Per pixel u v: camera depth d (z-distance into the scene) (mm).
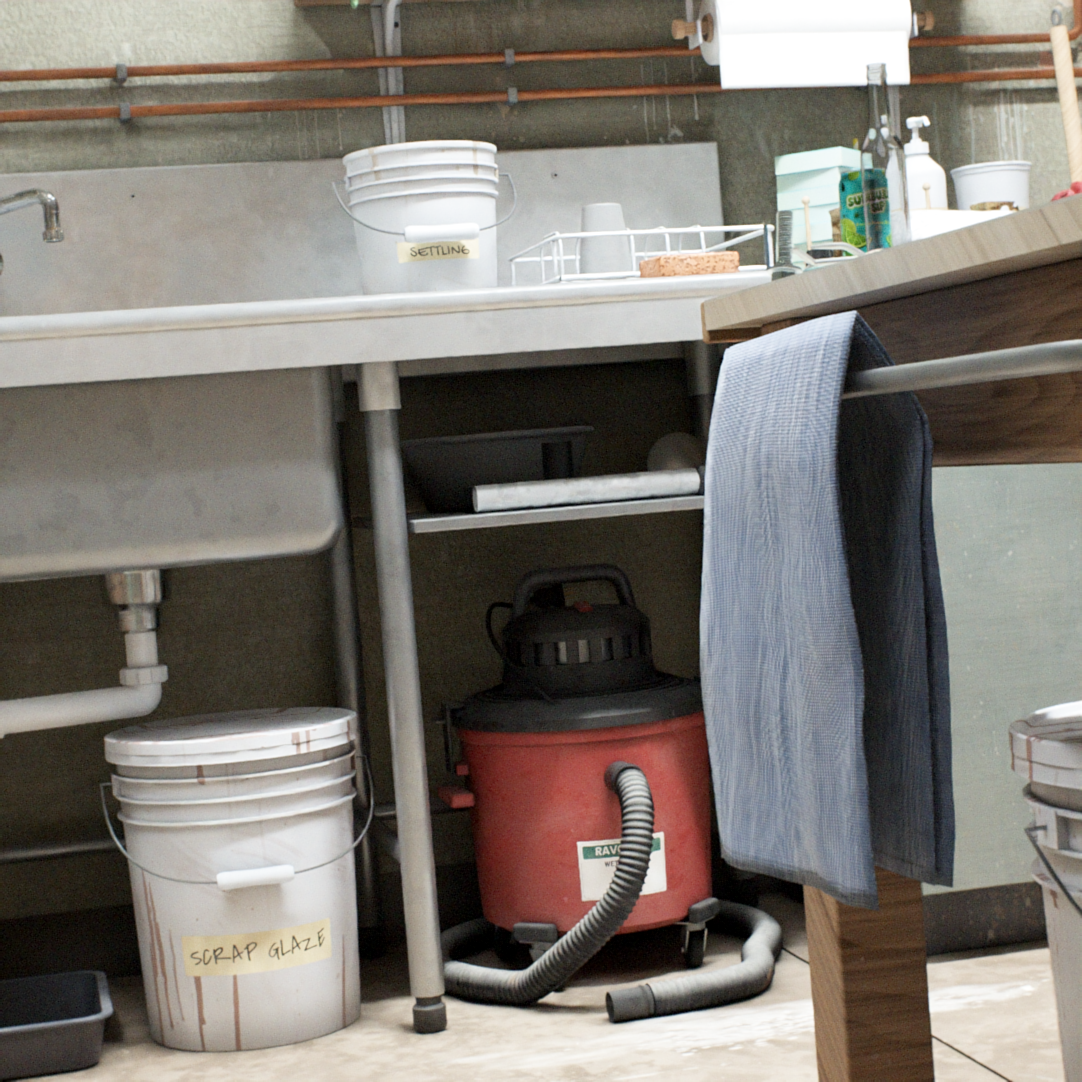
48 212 2781
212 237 3066
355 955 2748
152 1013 2708
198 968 2639
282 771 2629
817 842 1236
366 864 3077
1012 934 2868
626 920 2797
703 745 2886
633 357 3207
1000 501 2781
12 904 3061
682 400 3272
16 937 3060
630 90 3214
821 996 1535
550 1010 2717
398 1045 2609
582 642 2852
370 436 2629
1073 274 1133
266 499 2597
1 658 3052
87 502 2549
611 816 2785
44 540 2539
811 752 1233
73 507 2546
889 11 3083
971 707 2776
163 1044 2690
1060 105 3404
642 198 3207
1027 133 3392
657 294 2659
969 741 2776
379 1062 2541
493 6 3198
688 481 2732
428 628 3189
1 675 3053
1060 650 2802
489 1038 2608
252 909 2629
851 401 1277
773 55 3048
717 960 2909
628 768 2786
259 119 3123
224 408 2584
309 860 2660
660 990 2640
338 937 2700
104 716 2730
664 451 3185
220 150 3111
